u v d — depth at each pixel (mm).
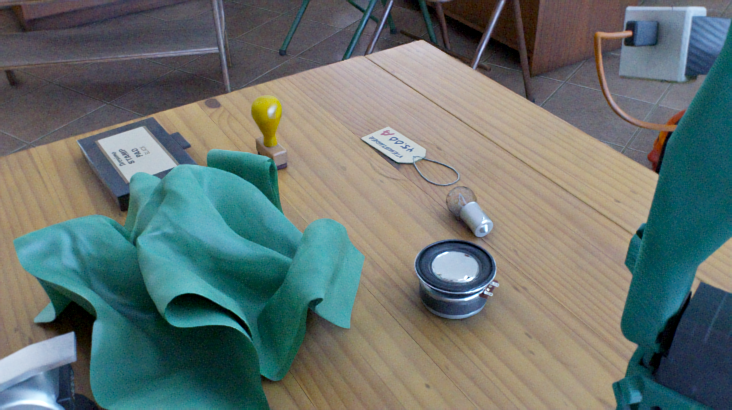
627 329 224
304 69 2564
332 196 573
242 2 3122
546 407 402
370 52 2264
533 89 2393
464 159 612
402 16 2942
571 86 2403
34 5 2780
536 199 562
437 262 465
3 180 604
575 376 419
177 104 2375
